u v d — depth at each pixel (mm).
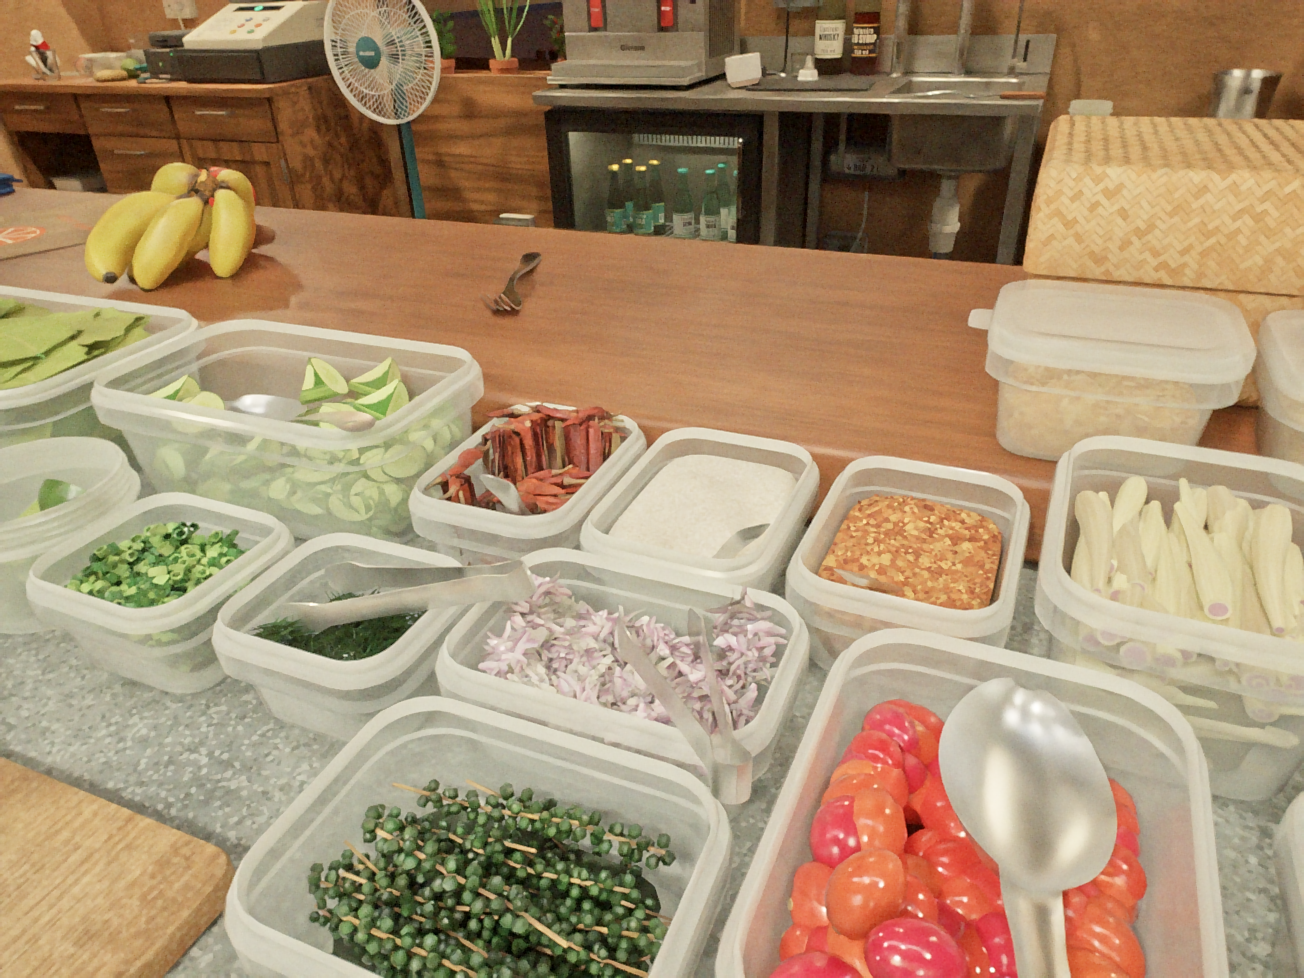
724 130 2185
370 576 427
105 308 671
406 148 2841
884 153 2445
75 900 318
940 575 433
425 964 275
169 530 450
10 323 647
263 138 2746
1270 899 320
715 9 2303
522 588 359
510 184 3092
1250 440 501
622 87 2350
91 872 328
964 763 303
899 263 810
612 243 900
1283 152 513
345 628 411
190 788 380
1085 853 277
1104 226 508
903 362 613
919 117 2074
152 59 2877
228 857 334
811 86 2189
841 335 660
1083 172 502
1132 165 496
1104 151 539
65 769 391
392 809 323
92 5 3398
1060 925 245
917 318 686
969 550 445
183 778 385
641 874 320
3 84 3043
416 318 724
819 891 266
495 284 795
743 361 624
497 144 3038
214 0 3198
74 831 344
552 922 277
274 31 2712
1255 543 366
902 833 284
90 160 3454
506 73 2948
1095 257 518
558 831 298
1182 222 492
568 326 696
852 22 2444
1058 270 529
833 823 283
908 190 2597
